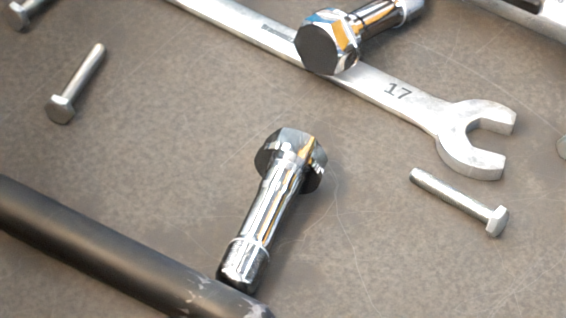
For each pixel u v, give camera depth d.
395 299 0.617
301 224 0.633
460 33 0.714
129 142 0.646
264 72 0.681
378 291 0.618
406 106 0.673
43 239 0.594
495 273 0.633
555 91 0.700
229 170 0.645
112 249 0.589
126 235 0.617
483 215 0.640
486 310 0.621
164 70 0.673
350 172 0.654
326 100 0.676
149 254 0.590
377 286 0.620
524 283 0.632
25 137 0.639
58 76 0.662
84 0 0.692
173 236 0.620
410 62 0.698
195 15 0.696
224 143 0.653
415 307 0.616
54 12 0.685
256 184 0.642
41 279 0.598
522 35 0.719
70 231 0.592
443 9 0.722
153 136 0.650
